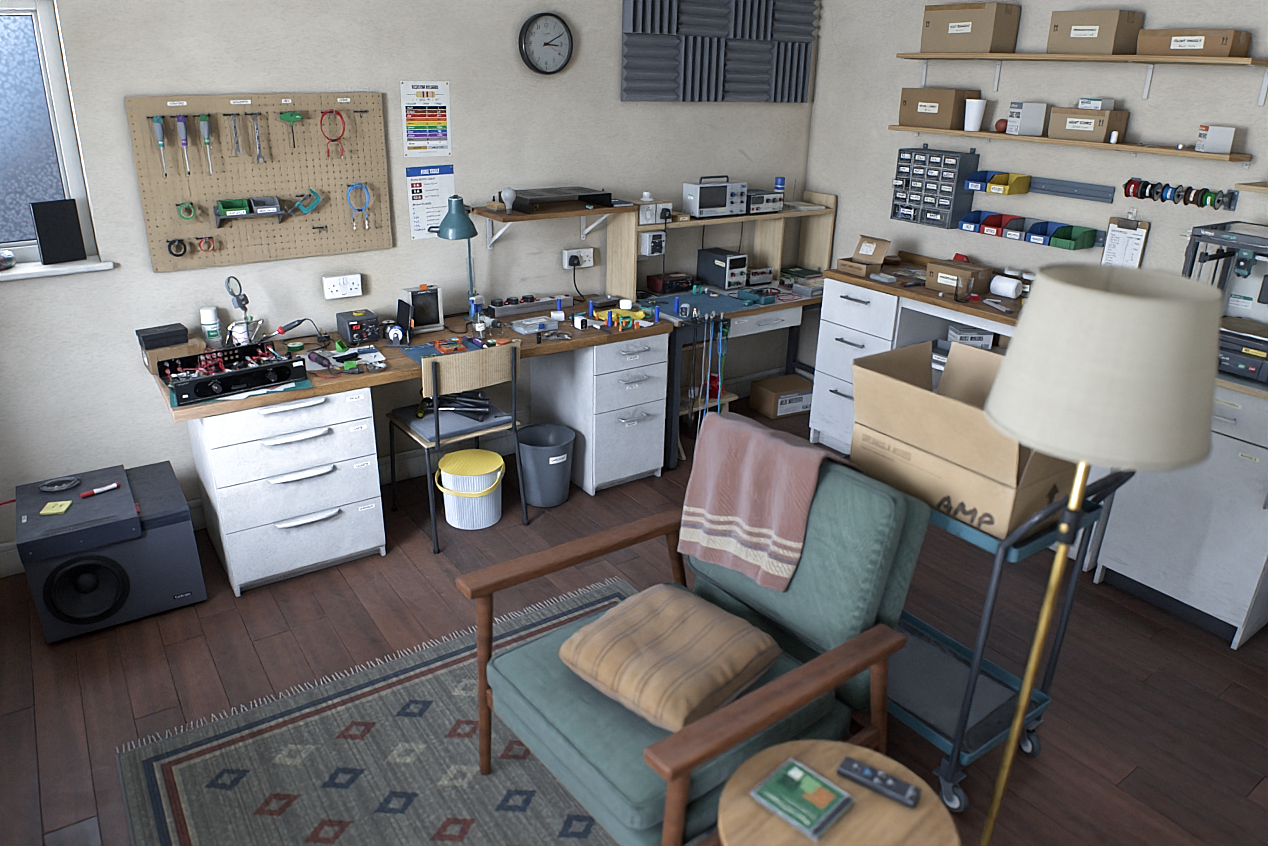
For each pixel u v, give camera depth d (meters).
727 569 2.243
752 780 1.569
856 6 4.215
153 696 2.501
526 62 3.581
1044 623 1.498
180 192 3.003
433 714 2.462
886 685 1.943
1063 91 3.452
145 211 2.958
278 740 2.345
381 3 3.198
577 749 1.776
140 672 2.601
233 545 2.914
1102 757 2.326
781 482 2.079
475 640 2.795
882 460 2.143
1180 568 2.869
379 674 2.623
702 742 1.546
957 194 3.828
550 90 3.707
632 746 1.756
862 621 1.954
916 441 2.038
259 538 2.960
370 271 3.519
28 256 2.946
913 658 2.471
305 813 2.109
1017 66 3.594
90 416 3.088
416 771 2.254
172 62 2.874
